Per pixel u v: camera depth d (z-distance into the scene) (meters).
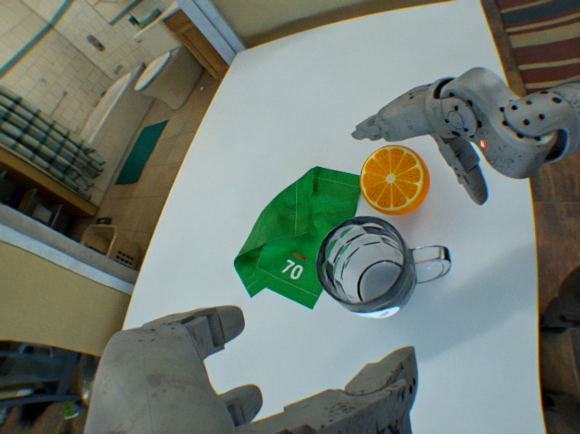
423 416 0.308
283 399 0.401
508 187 0.386
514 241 0.351
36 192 2.609
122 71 3.317
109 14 2.493
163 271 0.646
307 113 0.660
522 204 0.365
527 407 0.261
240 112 0.788
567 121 0.174
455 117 0.226
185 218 0.691
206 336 0.148
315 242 0.499
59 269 0.568
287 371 0.420
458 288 0.365
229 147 0.736
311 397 0.092
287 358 0.430
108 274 0.682
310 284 0.469
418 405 0.318
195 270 0.601
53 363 1.228
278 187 0.597
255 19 1.010
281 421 0.078
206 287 0.567
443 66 0.544
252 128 0.728
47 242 0.582
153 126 2.931
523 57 1.304
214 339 0.170
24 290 0.495
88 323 0.620
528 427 0.253
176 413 0.059
